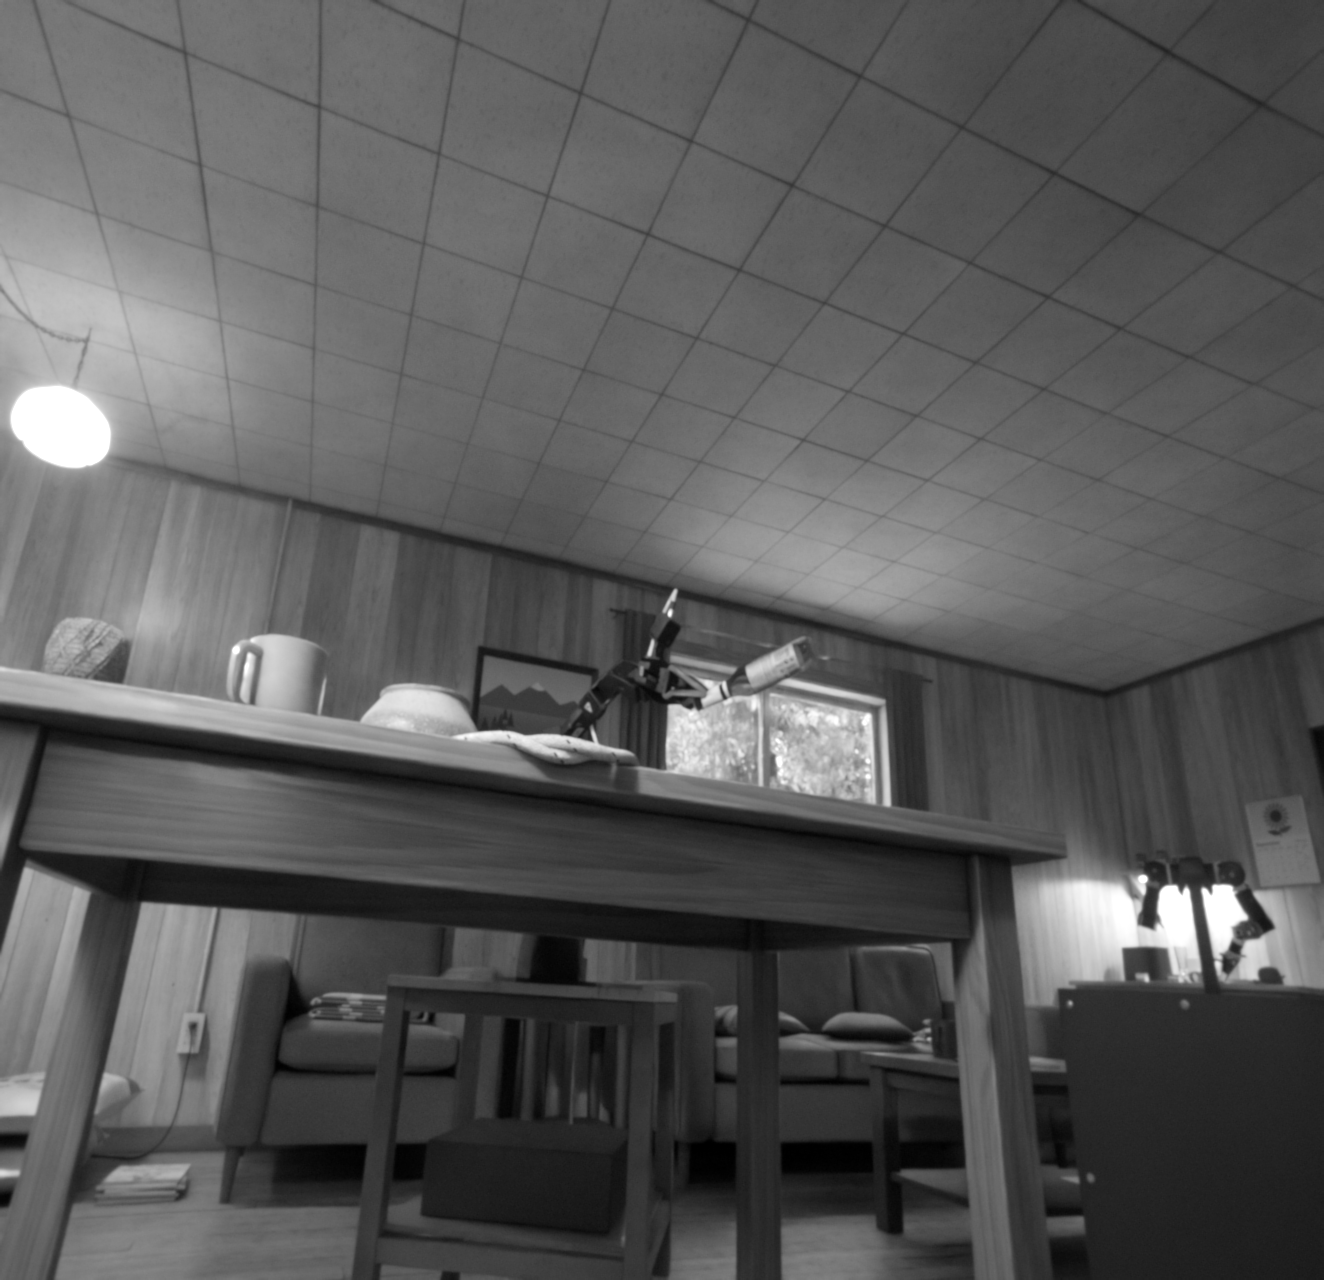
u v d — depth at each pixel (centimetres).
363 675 374.9
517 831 86.2
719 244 241.3
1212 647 476.5
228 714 73.0
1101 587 418.4
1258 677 461.4
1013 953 103.1
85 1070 113.7
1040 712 524.8
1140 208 223.5
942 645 495.4
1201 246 233.6
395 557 395.0
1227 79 193.5
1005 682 520.4
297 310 274.2
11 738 70.5
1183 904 482.6
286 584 372.9
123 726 71.5
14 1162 235.7
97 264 261.2
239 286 265.9
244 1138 239.8
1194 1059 70.2
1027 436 313.1
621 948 385.8
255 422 331.3
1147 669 511.2
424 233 243.3
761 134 209.8
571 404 311.3
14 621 330.3
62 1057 113.2
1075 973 480.3
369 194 232.1
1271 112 200.1
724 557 412.3
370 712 111.8
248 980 249.7
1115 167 213.3
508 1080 310.6
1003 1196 94.0
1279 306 251.8
